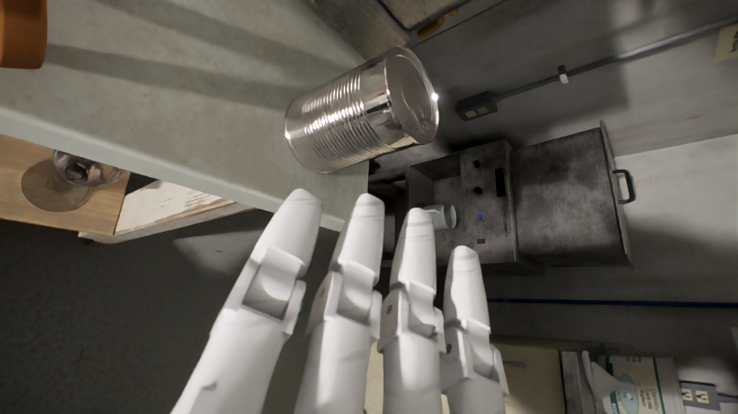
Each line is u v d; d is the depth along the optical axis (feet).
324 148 0.921
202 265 3.471
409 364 0.258
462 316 0.328
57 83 0.589
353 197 1.164
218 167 0.796
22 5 0.414
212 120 0.803
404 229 0.377
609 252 3.335
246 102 0.886
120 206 2.340
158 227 1.959
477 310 0.336
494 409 0.268
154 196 2.000
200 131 0.776
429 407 0.238
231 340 0.200
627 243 3.627
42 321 2.504
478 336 0.322
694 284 4.011
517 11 2.627
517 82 3.420
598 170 3.534
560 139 3.868
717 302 3.817
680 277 4.102
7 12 0.407
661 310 4.128
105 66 0.649
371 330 0.259
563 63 3.137
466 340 0.306
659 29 2.726
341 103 0.838
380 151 0.888
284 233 0.271
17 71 0.551
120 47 0.675
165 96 0.728
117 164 0.713
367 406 4.072
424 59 3.170
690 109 3.716
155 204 1.953
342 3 1.051
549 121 4.069
